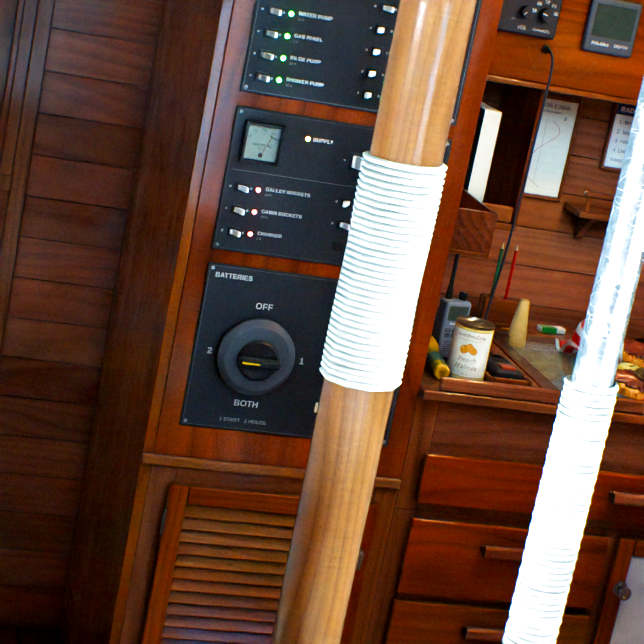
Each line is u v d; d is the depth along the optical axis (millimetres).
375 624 3544
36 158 3733
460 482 3472
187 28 3390
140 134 3763
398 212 2242
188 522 3368
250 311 3284
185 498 3344
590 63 3691
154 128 3608
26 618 4036
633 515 3587
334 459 2329
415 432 3440
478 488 3485
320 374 3354
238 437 3356
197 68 3248
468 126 3281
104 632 3477
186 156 3249
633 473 3582
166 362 3278
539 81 3676
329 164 3236
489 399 3428
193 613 3422
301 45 3159
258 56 3147
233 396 3326
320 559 2363
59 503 3973
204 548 3392
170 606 3412
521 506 3520
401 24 2205
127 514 3391
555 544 1671
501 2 3226
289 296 3293
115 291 3834
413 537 3483
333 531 2353
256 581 3434
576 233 4060
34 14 3635
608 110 4006
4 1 3649
